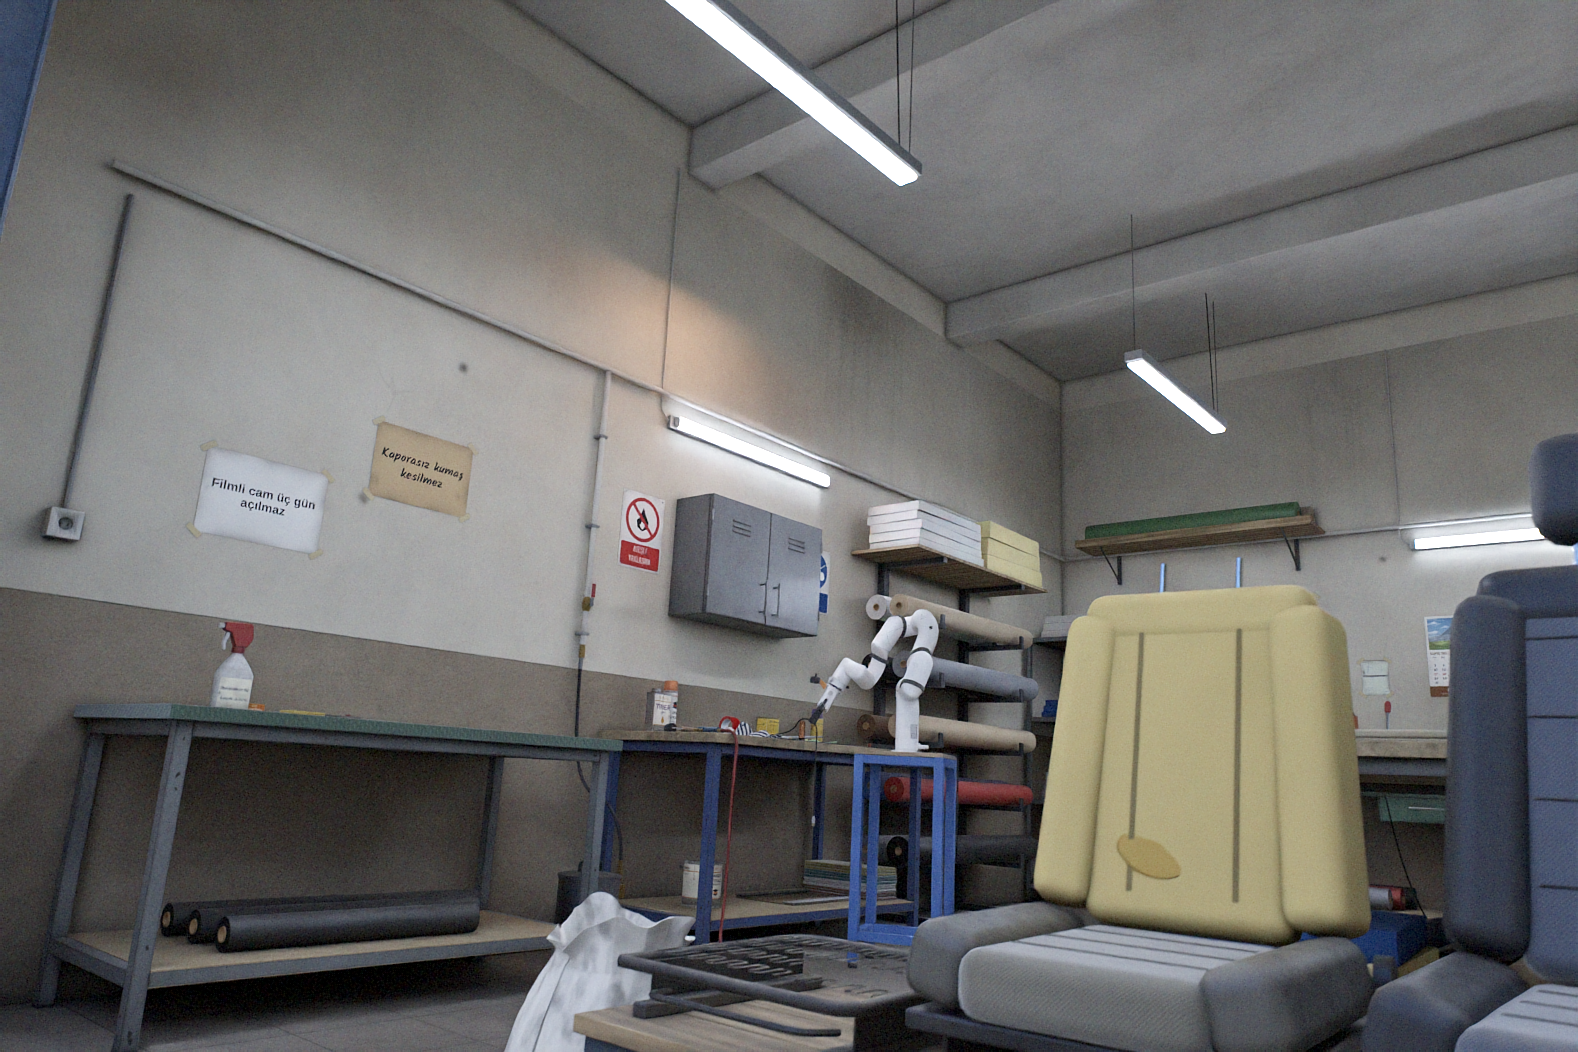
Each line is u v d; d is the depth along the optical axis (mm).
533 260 4462
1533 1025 1056
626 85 4996
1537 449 1588
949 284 6803
